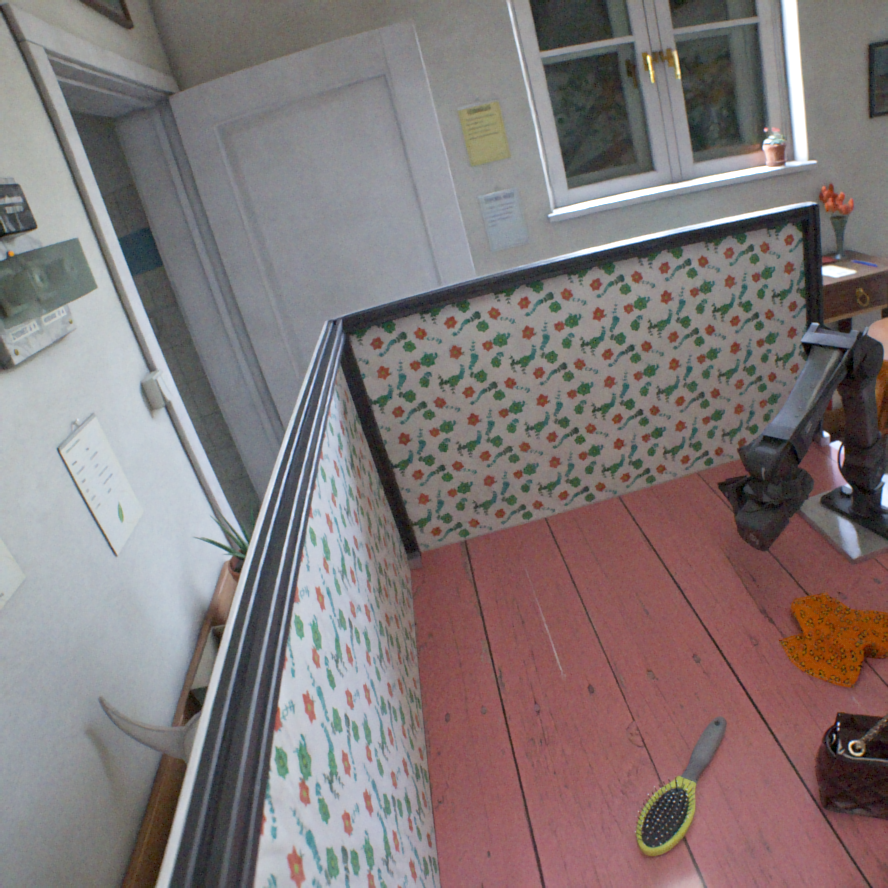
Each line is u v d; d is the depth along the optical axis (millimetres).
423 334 1236
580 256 1180
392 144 1895
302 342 2148
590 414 1360
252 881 263
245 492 2554
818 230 1212
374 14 1870
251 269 2014
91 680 812
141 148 1833
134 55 1537
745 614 1037
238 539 1295
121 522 1020
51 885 616
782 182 2289
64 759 702
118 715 797
